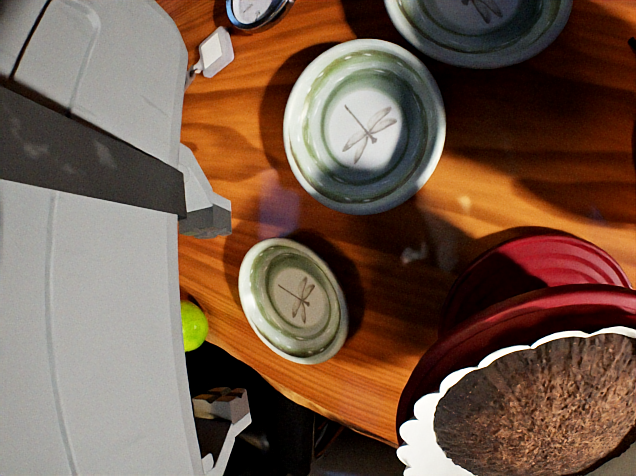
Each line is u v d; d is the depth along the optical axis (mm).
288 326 227
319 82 165
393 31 149
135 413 50
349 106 166
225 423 96
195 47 237
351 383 218
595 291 60
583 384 69
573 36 99
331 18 166
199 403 101
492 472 92
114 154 52
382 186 162
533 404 78
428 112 137
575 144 113
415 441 103
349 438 823
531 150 126
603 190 109
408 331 184
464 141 144
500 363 89
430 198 161
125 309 55
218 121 237
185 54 89
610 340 66
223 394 110
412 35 124
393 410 202
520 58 102
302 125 178
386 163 161
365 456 723
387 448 719
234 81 219
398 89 147
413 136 149
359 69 154
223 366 681
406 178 152
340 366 220
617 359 63
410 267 175
